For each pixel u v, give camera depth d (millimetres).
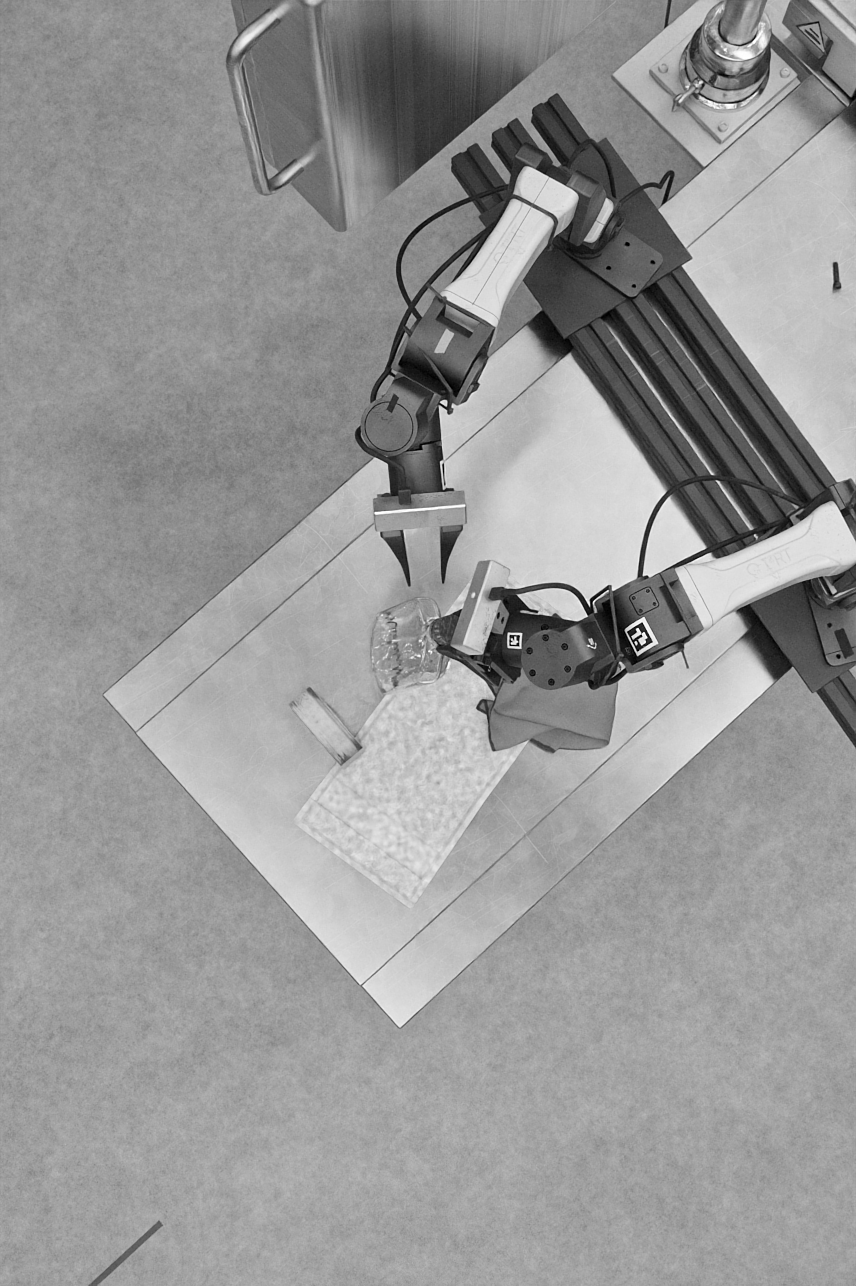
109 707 3133
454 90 1916
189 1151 3004
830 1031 3035
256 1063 3028
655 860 3085
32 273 3270
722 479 1996
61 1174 2998
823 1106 3014
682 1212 2985
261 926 3067
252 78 1833
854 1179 2993
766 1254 2973
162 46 3345
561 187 1856
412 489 1835
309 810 2238
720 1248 2975
